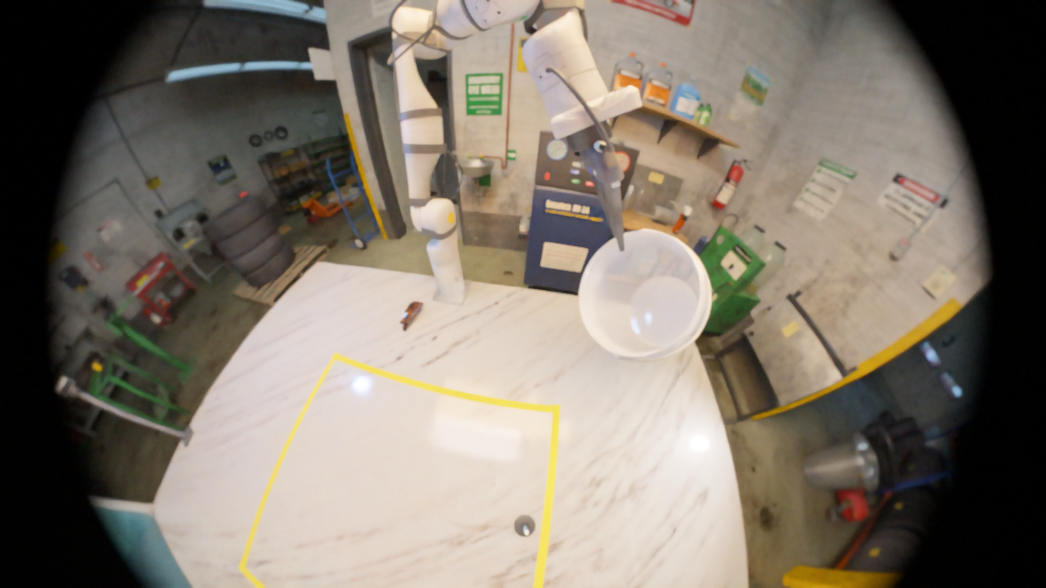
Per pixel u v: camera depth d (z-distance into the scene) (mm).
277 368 398
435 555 208
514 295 708
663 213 1252
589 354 563
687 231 1577
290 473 233
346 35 593
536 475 342
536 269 1441
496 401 455
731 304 1068
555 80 134
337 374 438
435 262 539
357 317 582
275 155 2115
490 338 581
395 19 146
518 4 81
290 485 215
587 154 193
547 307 680
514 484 327
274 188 2550
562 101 148
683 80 728
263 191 2315
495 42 773
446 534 241
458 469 338
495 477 335
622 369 530
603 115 127
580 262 1335
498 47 799
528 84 981
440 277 582
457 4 96
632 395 475
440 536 237
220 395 266
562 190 992
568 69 122
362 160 1441
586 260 1315
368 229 2382
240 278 1524
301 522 171
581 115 130
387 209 1863
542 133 784
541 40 105
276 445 261
